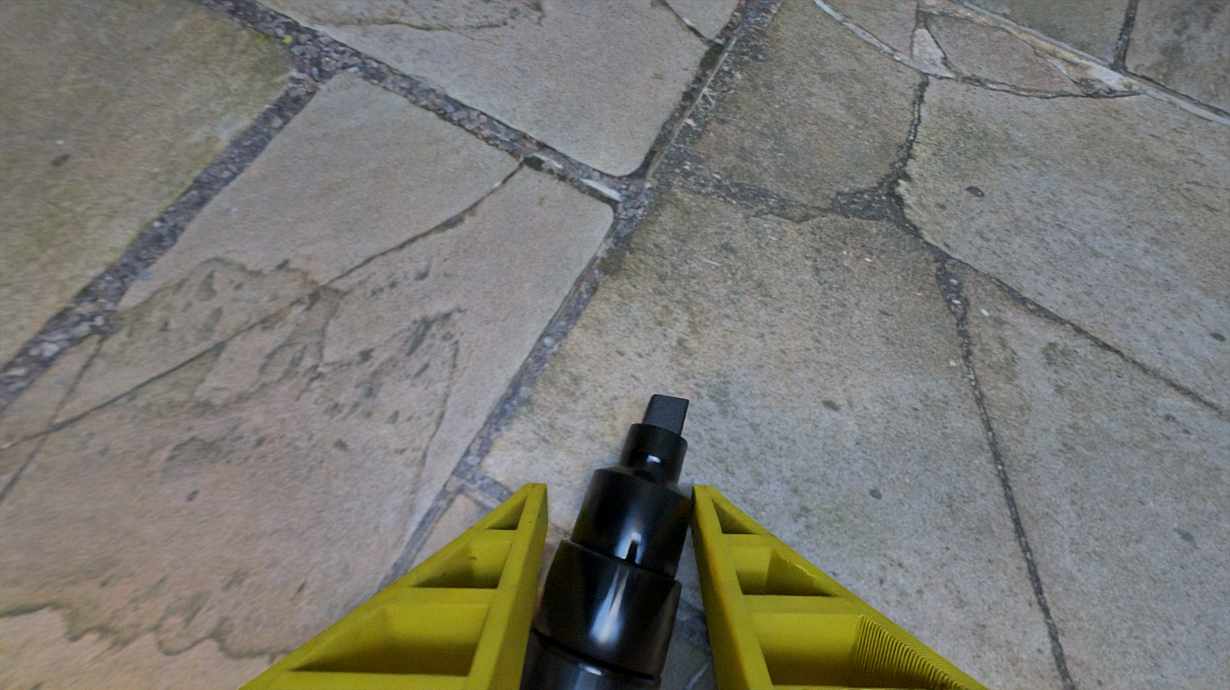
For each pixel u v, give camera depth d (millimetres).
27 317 124
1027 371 136
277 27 158
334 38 158
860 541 119
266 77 152
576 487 119
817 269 143
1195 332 144
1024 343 139
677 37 168
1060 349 139
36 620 104
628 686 85
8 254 129
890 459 126
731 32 170
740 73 164
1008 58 174
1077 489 127
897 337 137
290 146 145
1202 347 142
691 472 122
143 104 146
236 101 148
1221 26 187
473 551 90
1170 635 117
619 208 145
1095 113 169
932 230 149
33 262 129
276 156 143
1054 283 146
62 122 142
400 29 161
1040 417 132
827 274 142
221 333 126
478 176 145
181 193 137
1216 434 134
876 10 178
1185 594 120
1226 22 188
